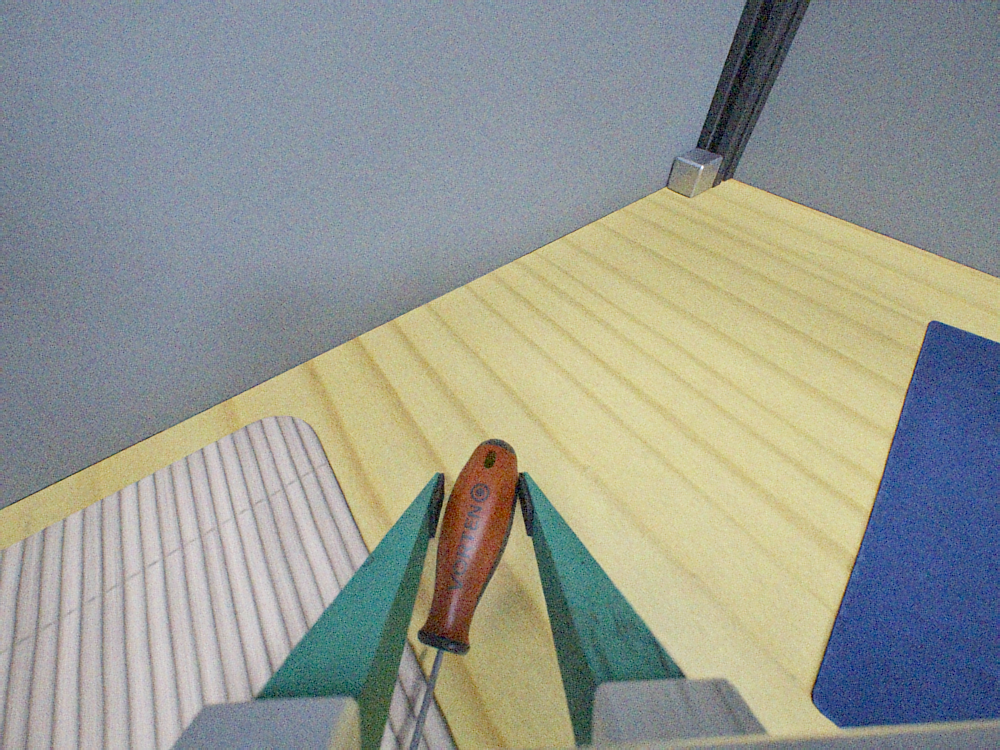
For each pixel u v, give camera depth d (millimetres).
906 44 217
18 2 93
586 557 90
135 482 167
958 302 222
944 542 140
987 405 176
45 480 168
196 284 155
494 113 187
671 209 302
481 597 136
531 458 170
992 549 138
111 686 122
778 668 120
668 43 227
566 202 261
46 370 143
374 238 191
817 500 153
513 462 149
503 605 134
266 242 161
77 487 170
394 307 227
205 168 134
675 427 177
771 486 157
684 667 121
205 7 111
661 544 145
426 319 231
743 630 127
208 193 139
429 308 238
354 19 133
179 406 184
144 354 160
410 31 145
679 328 218
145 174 126
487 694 119
